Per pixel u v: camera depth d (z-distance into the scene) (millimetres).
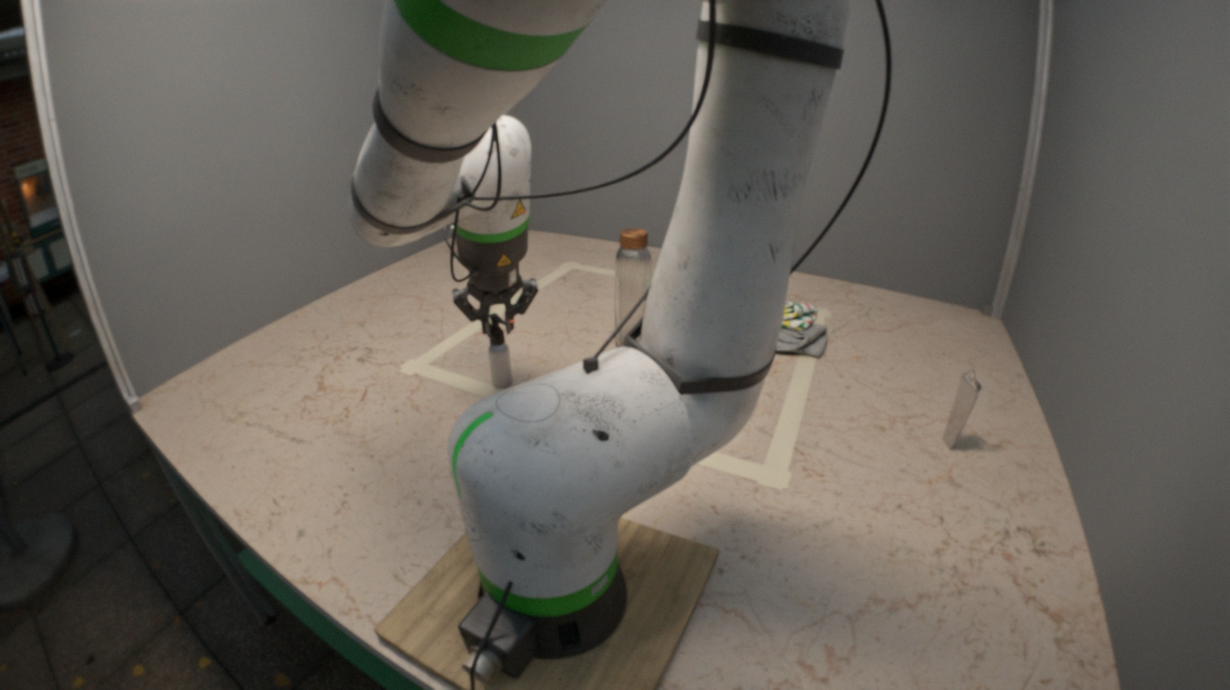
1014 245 1065
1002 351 1001
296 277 1163
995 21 879
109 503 1387
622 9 1279
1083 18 634
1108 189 601
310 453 715
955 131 1050
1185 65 353
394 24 249
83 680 773
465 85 277
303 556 542
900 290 1287
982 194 1080
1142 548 376
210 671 945
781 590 526
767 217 365
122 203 703
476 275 687
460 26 230
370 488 661
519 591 402
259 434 746
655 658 443
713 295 396
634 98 1387
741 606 511
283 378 902
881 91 1096
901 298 1255
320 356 980
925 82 1034
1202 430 321
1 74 2209
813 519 619
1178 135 389
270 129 986
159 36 662
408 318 1135
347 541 573
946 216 1149
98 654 860
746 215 364
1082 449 598
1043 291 881
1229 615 213
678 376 427
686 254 399
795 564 557
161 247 810
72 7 479
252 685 947
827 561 557
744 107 322
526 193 636
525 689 410
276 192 1051
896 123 1113
